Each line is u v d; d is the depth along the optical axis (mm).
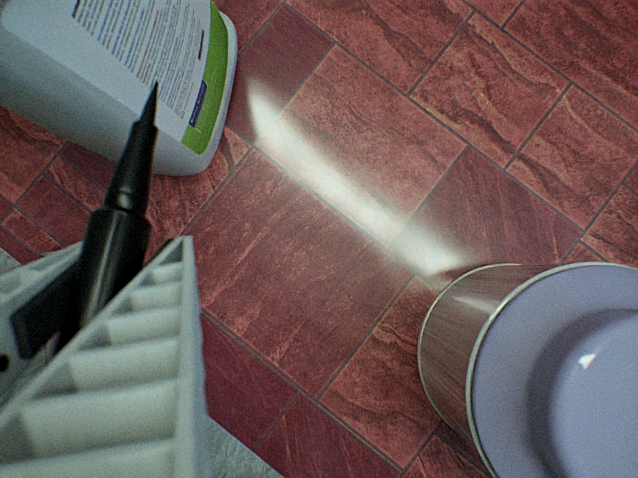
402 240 298
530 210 299
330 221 298
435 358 252
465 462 289
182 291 77
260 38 306
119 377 61
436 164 301
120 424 52
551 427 164
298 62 305
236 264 297
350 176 300
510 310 193
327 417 291
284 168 301
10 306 77
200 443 52
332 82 304
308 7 307
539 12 308
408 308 295
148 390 52
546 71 305
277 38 306
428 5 308
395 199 300
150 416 53
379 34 306
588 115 303
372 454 289
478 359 193
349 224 298
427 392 289
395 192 300
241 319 294
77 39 148
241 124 302
